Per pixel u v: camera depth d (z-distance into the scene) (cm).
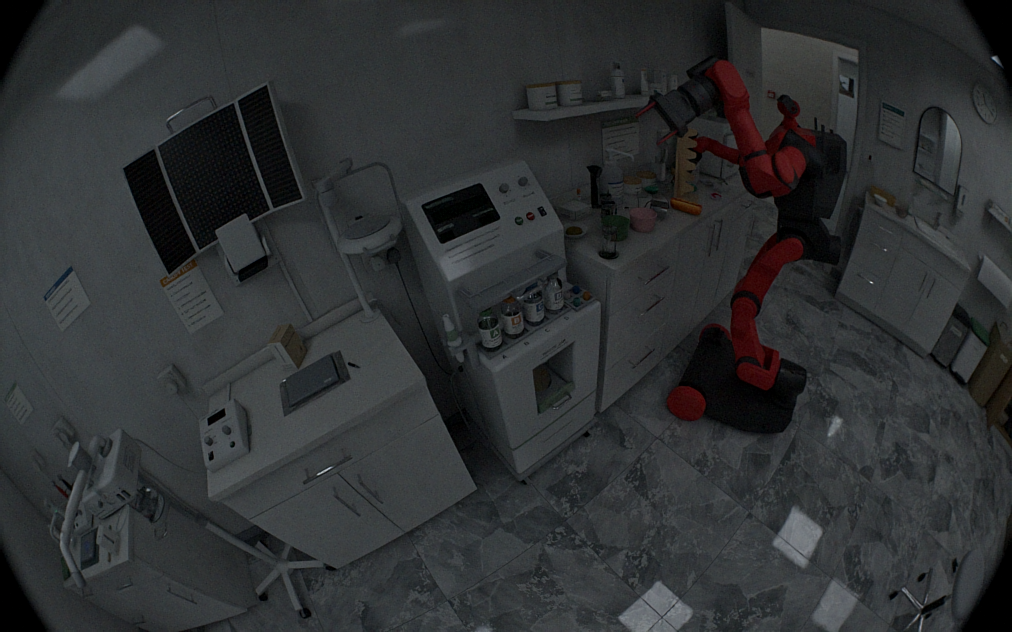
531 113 108.7
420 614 102.7
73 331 48.5
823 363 157.7
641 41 131.3
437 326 130.3
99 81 28.6
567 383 124.9
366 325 110.5
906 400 111.8
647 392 174.4
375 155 97.6
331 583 112.2
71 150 30.8
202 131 58.2
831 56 172.6
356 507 99.8
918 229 108.4
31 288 29.9
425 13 81.1
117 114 39.4
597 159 152.2
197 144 58.9
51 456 39.7
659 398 169.9
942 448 72.6
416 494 115.0
